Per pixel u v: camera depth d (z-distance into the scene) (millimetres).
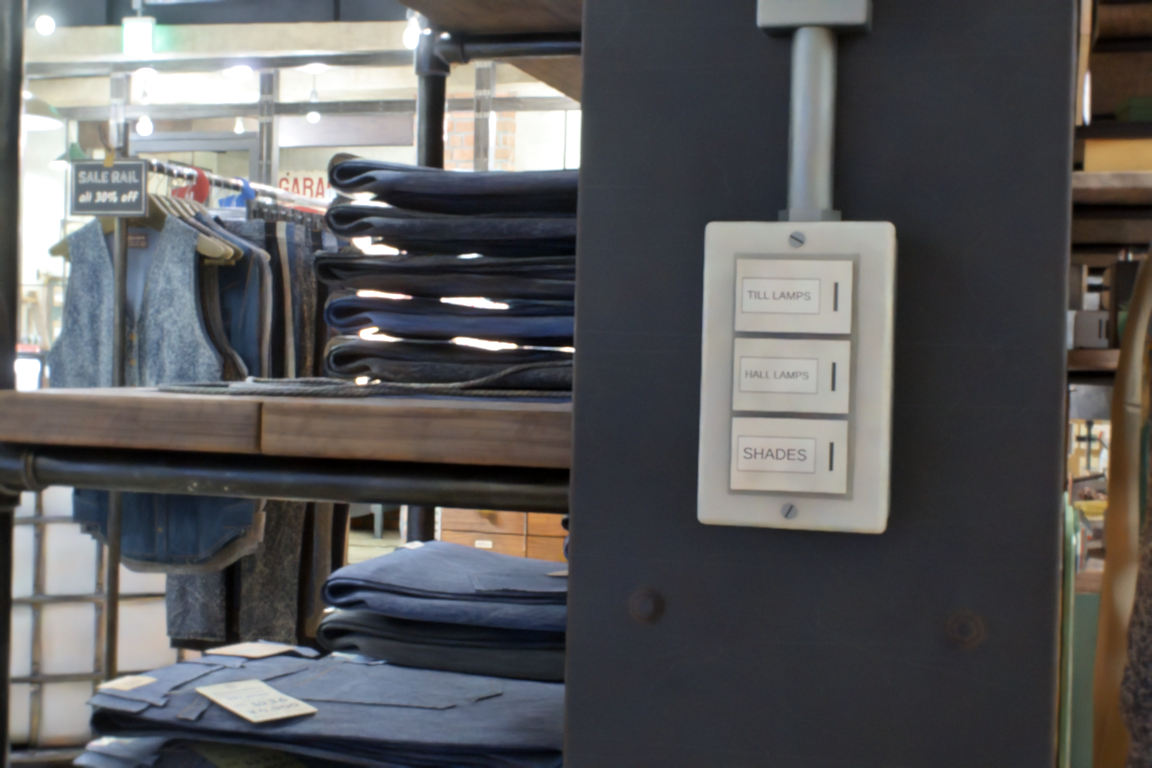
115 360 3491
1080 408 6978
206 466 823
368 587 1224
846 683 666
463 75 8282
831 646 668
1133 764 1314
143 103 8513
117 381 3492
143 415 808
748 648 678
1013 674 647
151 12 7790
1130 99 2671
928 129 656
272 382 1002
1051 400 642
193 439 800
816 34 651
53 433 823
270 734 890
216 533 3626
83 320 3572
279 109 7520
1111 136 2370
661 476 688
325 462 807
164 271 3512
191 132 7662
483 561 1336
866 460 624
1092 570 2502
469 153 9103
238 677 990
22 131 870
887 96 661
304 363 3894
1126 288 2783
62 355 3589
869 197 663
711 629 682
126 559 3737
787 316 626
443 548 1368
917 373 657
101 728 931
